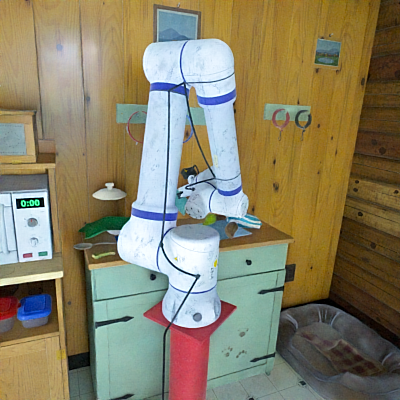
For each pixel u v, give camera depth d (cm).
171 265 98.0
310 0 181.3
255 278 162.7
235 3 166.2
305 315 224.9
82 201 164.1
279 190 208.7
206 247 98.3
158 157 105.1
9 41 135.4
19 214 117.6
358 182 222.4
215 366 169.4
